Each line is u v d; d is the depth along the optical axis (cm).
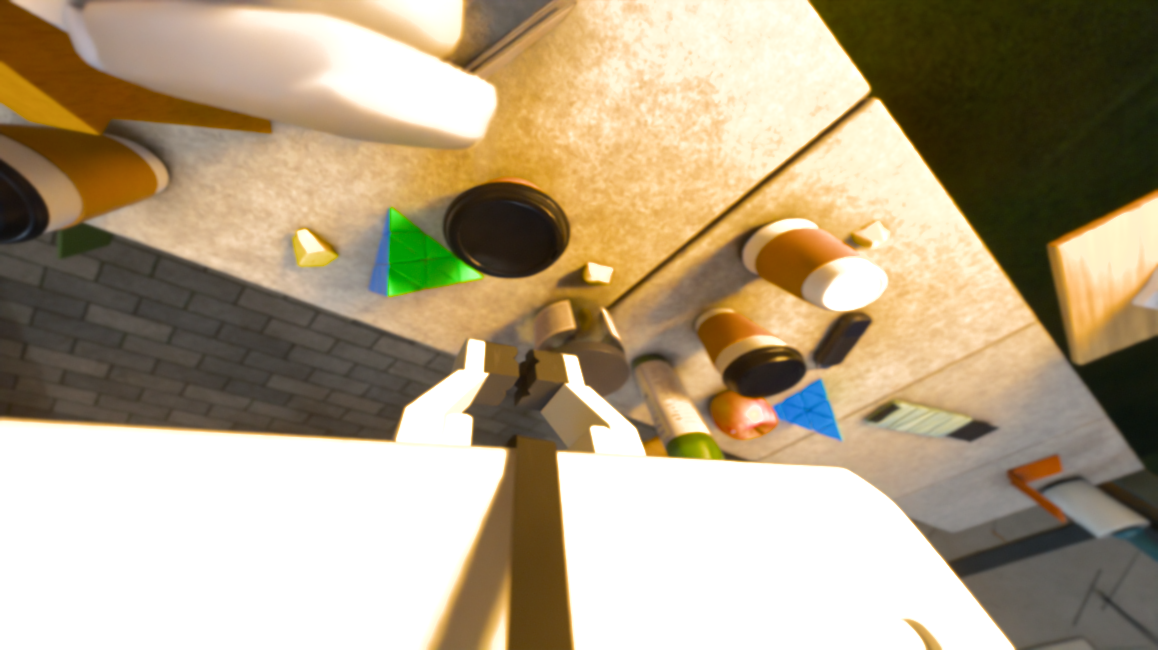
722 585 6.4
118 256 102.7
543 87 24.1
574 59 23.3
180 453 5.1
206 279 109.8
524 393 11.1
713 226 32.3
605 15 22.1
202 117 18.5
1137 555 126.2
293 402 146.0
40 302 108.5
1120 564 127.5
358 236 28.9
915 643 7.2
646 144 27.0
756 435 43.9
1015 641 133.2
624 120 25.9
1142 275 40.6
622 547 6.3
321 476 5.5
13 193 16.4
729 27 23.2
